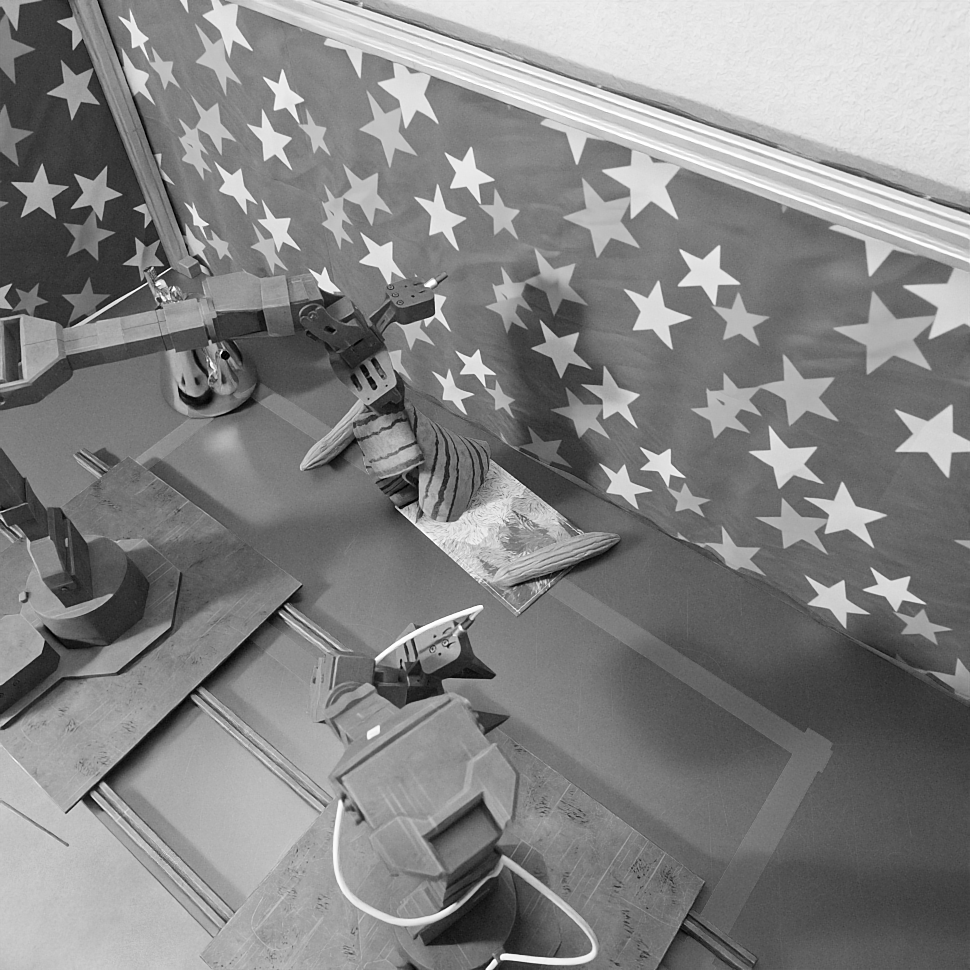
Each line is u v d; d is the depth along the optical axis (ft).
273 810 3.184
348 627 3.665
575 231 3.084
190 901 2.992
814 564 3.474
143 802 3.212
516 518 4.002
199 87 3.999
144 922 5.139
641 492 3.882
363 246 3.992
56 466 4.272
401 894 2.668
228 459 4.279
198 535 3.881
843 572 3.382
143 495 4.034
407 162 3.432
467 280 3.673
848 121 2.359
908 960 2.834
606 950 2.795
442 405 4.765
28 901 5.225
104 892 5.249
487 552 3.884
